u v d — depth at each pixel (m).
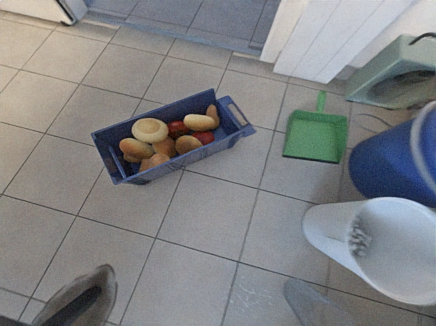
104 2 0.873
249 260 0.549
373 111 0.718
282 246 0.563
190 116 0.543
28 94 0.709
